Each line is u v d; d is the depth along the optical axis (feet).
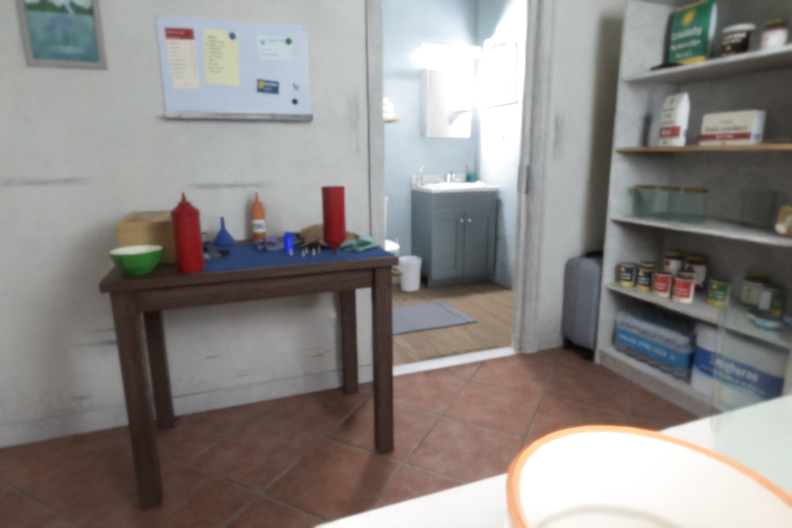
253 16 6.128
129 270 4.553
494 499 0.879
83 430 6.350
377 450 5.884
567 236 8.608
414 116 13.293
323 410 6.868
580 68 8.008
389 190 13.462
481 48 13.324
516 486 0.456
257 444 6.071
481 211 12.985
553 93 7.919
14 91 5.424
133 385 4.668
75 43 5.511
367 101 6.859
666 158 7.913
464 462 5.679
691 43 6.843
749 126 6.013
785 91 6.308
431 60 13.148
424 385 7.587
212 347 6.771
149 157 6.028
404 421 6.565
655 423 6.461
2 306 5.789
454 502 0.872
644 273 7.405
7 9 5.261
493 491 0.900
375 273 5.350
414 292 12.738
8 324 5.847
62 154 5.700
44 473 5.549
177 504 5.034
